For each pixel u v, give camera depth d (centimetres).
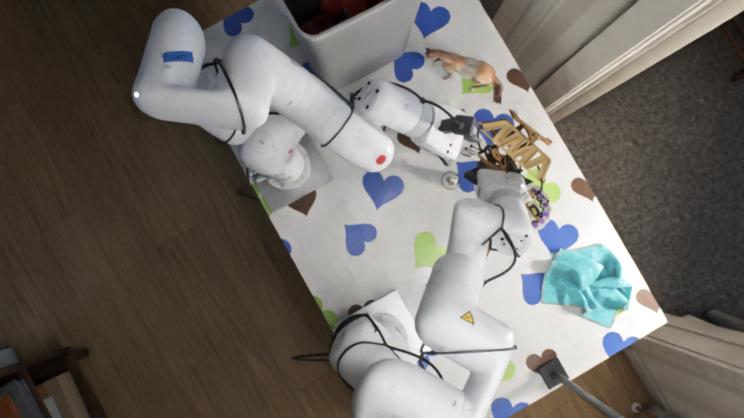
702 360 149.0
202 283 208.7
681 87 214.8
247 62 73.9
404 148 132.5
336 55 107.4
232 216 210.5
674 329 172.9
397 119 93.2
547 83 145.9
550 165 132.4
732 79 214.1
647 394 206.6
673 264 210.0
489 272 130.5
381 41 113.0
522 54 153.4
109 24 215.5
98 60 214.5
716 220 211.3
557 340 129.5
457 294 73.5
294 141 102.6
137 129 212.7
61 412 183.4
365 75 131.4
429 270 130.5
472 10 134.9
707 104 214.4
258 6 134.8
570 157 132.5
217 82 74.2
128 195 210.9
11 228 209.8
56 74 214.0
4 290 208.1
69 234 209.7
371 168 91.1
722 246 210.6
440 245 130.9
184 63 74.0
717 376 145.6
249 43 75.2
